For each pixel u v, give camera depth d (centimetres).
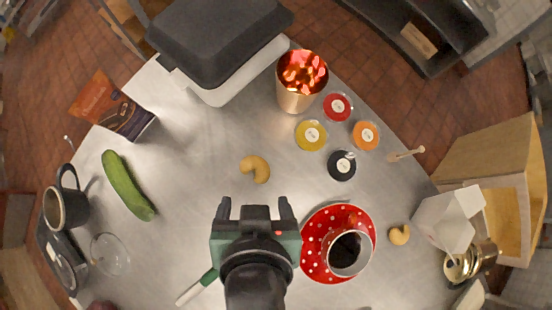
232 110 40.6
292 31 138.8
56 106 126.1
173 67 29.1
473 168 86.1
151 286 35.3
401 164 40.4
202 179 38.7
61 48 135.1
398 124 132.4
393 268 37.4
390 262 37.6
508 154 59.5
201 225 37.6
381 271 37.3
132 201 33.8
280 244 16.8
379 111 133.0
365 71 136.7
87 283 33.8
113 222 36.7
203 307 35.2
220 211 22.8
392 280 37.0
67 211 28.2
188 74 29.0
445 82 140.7
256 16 27.5
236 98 40.9
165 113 40.1
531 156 56.7
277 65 30.6
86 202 35.7
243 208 18.7
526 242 39.2
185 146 39.4
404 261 37.6
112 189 37.6
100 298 33.5
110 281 34.6
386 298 36.3
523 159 44.9
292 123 40.6
